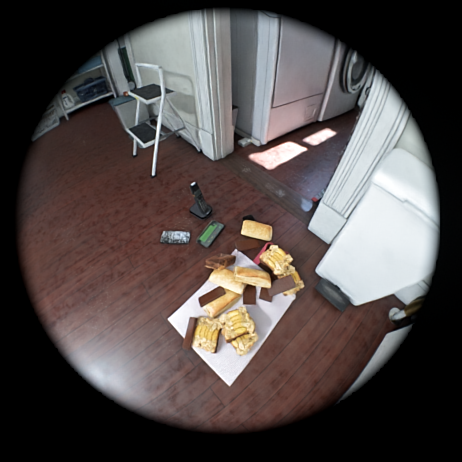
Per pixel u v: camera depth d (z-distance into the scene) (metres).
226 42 0.832
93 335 0.670
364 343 0.623
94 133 1.735
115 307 0.742
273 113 1.234
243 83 1.222
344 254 0.603
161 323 0.705
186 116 1.332
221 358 0.622
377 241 0.469
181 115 1.381
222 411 0.525
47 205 1.135
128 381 0.576
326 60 1.164
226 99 1.064
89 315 0.718
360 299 0.659
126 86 2.315
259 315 0.705
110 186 1.212
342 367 0.582
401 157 0.405
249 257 0.868
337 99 1.525
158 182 1.213
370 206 0.433
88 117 2.038
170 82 1.232
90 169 1.350
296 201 1.066
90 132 1.760
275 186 1.147
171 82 1.223
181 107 1.314
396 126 0.433
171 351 0.644
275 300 0.739
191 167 1.297
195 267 0.847
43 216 1.074
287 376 0.583
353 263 0.590
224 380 0.583
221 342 0.652
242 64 1.133
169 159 1.366
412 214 0.353
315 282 0.785
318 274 0.806
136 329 0.691
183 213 1.044
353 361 0.589
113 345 0.652
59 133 1.856
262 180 1.184
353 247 0.553
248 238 0.931
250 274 0.714
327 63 1.191
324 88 1.375
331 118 1.741
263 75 1.062
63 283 0.803
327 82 1.375
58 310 0.723
